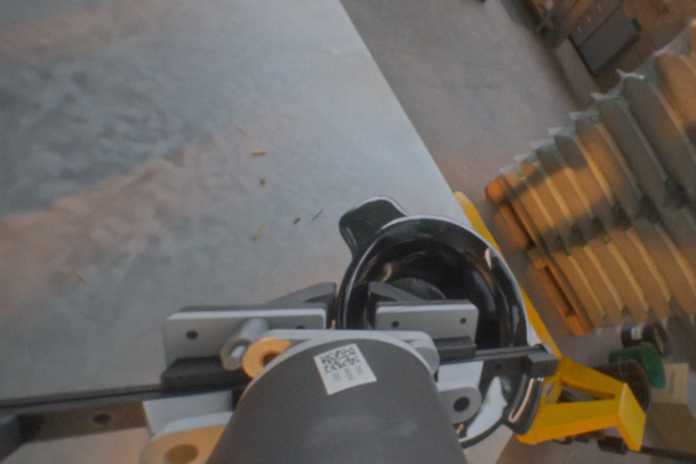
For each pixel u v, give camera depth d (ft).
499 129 7.406
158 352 0.483
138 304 0.489
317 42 0.965
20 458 0.374
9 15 0.520
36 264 0.438
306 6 0.995
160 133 0.597
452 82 6.779
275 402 0.169
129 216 0.522
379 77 1.099
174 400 0.239
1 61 0.493
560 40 13.938
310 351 0.215
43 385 0.404
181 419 0.212
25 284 0.425
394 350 0.237
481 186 5.951
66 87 0.533
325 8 1.051
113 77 0.582
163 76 0.639
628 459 5.670
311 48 0.939
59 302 0.438
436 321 0.358
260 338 0.238
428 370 0.260
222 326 0.271
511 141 7.585
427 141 5.383
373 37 5.515
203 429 0.208
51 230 0.459
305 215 0.725
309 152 0.796
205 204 0.601
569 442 4.172
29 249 0.439
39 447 0.385
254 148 0.706
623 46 16.065
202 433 0.208
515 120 8.239
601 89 18.350
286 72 0.845
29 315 0.417
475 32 8.776
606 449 4.022
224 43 0.758
